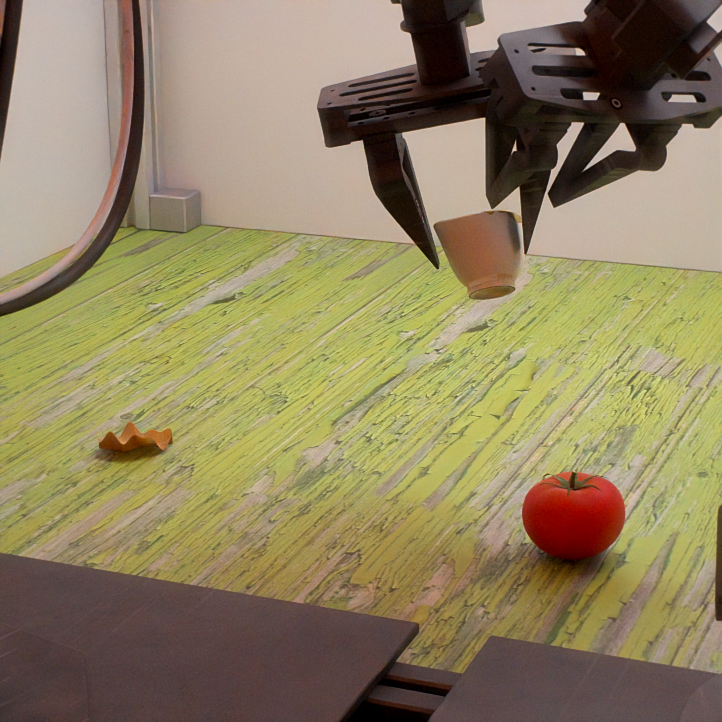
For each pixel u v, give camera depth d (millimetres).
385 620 890
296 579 1046
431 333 1499
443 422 1296
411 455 1234
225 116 1813
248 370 1409
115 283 1648
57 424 1295
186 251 1756
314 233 1814
